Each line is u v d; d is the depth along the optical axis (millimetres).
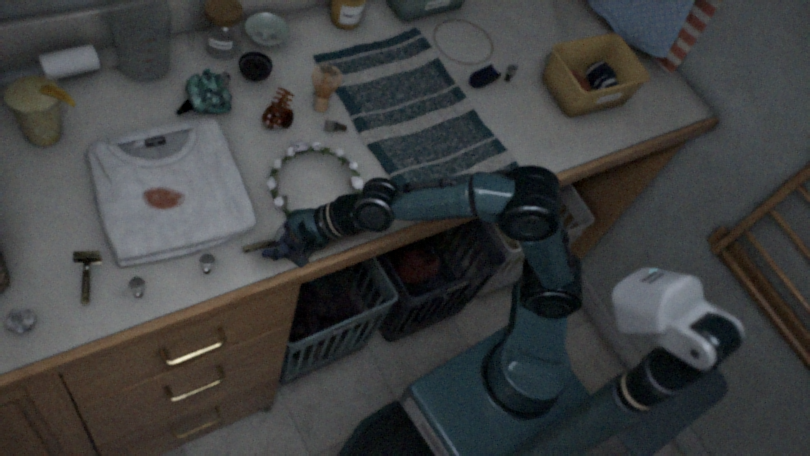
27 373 1128
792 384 1897
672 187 2035
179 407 1628
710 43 1784
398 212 1076
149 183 1319
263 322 1454
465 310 2423
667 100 1818
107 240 1275
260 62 1530
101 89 1437
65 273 1226
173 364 1307
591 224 2353
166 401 1555
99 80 1447
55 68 1388
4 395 1164
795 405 1910
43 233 1254
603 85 1730
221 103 1459
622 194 2186
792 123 1666
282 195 1387
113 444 1615
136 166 1330
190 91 1414
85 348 1168
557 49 1690
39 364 1139
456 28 1773
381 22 1723
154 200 1299
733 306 1983
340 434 2111
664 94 1827
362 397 2185
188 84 1414
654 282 681
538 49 1804
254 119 1487
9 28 1343
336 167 1472
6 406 1210
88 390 1309
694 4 1690
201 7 1527
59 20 1382
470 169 1547
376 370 2240
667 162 2010
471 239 2440
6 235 1236
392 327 2191
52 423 1352
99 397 1359
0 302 1176
